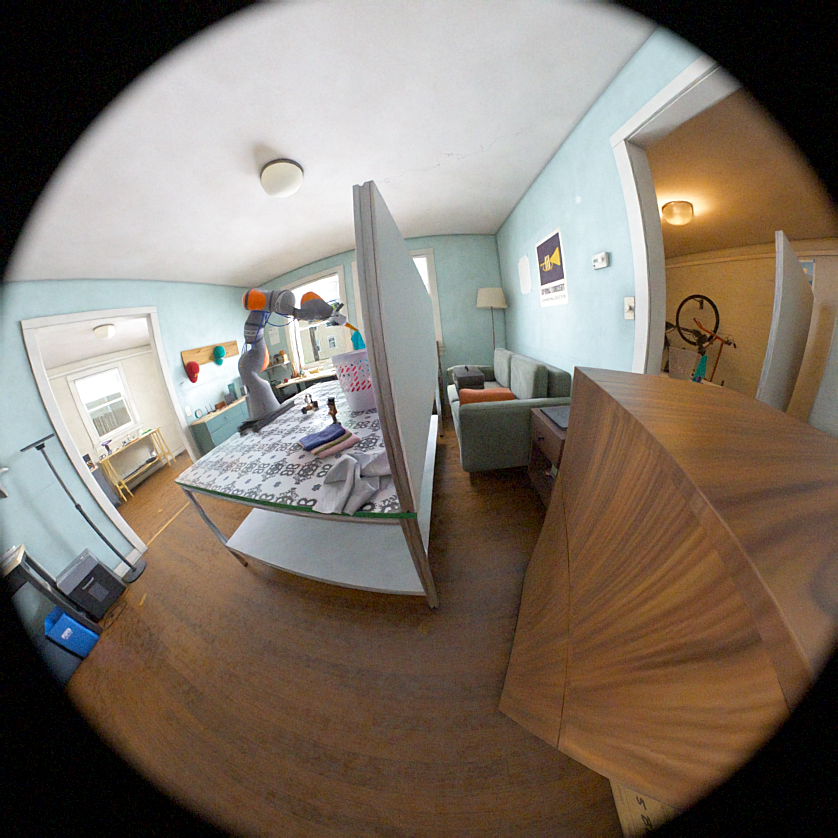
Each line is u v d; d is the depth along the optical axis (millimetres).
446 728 271
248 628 513
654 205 325
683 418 161
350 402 1074
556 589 340
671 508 100
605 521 223
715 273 815
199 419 1487
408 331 485
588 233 736
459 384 1900
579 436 412
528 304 1858
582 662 128
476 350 2867
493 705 331
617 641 97
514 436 1333
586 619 173
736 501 50
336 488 535
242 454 757
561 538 421
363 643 585
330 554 812
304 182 729
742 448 81
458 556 1019
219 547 921
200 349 1457
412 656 543
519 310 2122
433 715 317
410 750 197
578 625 185
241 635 466
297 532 918
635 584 114
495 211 1524
